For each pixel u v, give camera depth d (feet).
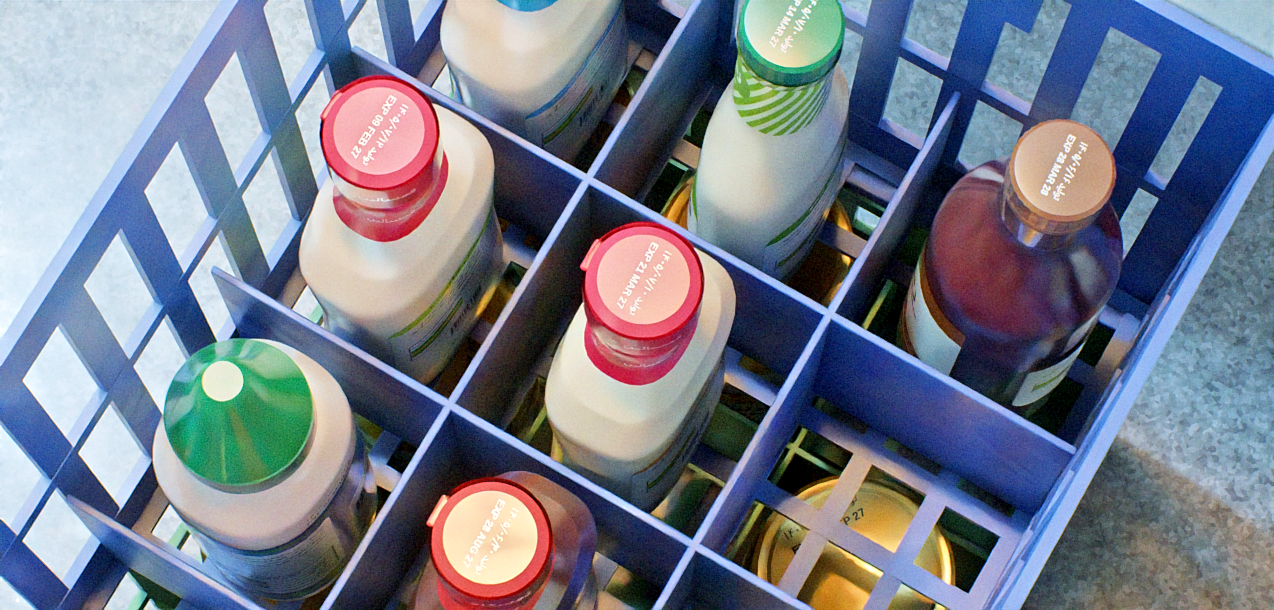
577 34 3.535
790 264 3.784
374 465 3.857
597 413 3.385
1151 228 3.653
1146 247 3.719
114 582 3.824
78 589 3.753
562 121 3.755
